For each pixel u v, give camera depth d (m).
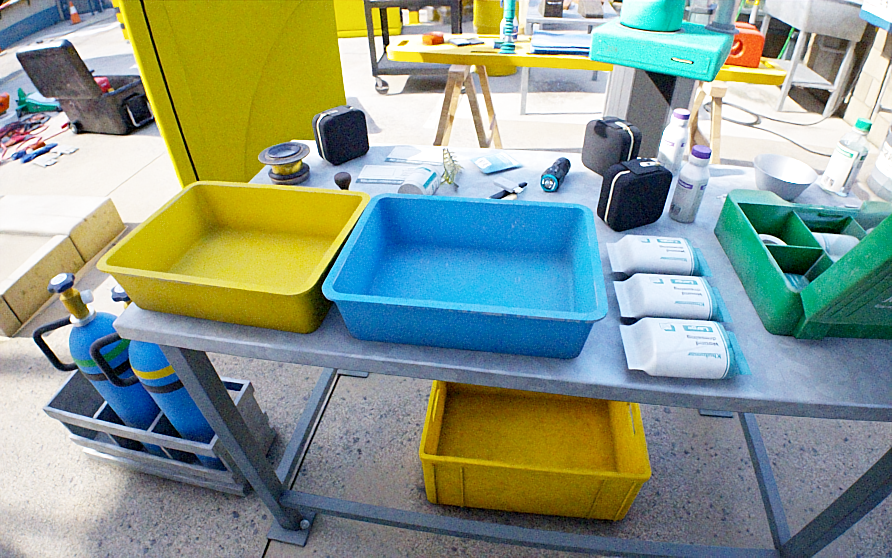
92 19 8.929
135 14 1.025
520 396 1.369
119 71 4.684
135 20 1.032
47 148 2.991
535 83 3.702
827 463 1.176
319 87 1.416
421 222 0.684
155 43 1.088
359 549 1.058
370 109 3.290
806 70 3.442
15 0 6.527
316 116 0.896
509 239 0.681
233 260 0.692
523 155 0.962
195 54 1.166
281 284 0.647
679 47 0.987
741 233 0.643
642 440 1.004
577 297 0.591
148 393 1.048
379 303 0.494
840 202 0.817
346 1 4.909
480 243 0.691
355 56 4.486
